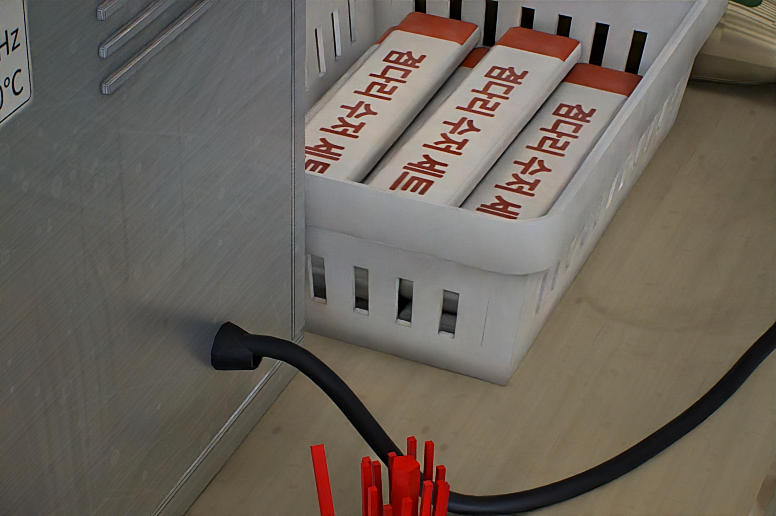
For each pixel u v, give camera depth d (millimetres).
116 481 599
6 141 491
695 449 706
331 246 725
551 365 746
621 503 680
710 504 681
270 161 650
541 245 683
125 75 536
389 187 780
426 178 786
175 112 576
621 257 809
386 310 735
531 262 686
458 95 844
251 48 614
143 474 616
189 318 620
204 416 650
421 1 948
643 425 717
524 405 725
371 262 722
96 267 553
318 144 806
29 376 532
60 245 530
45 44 497
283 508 674
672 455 703
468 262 691
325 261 732
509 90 849
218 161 612
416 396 728
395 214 693
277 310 688
